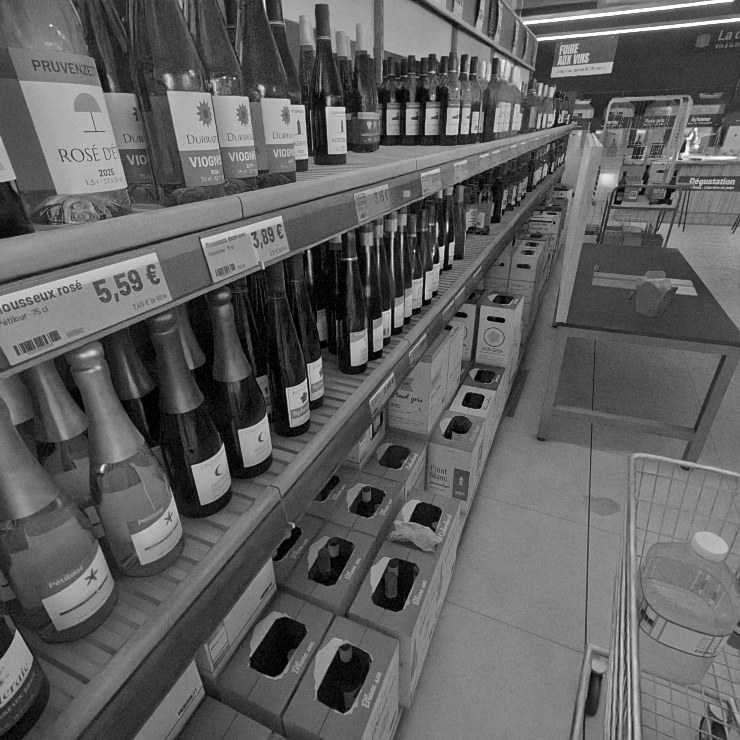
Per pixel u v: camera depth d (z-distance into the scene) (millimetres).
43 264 352
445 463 1808
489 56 3986
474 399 2193
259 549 712
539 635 1620
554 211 4715
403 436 1834
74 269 371
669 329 2151
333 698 1251
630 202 4718
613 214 8637
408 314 1367
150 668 543
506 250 2962
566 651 1573
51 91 409
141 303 424
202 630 614
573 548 1942
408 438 1828
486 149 1664
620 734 687
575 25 10222
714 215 7508
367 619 1159
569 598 1742
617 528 2035
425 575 1266
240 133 599
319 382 956
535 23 10475
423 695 1457
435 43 2769
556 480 2306
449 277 1797
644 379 3188
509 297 2402
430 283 1490
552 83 10812
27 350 342
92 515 628
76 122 427
